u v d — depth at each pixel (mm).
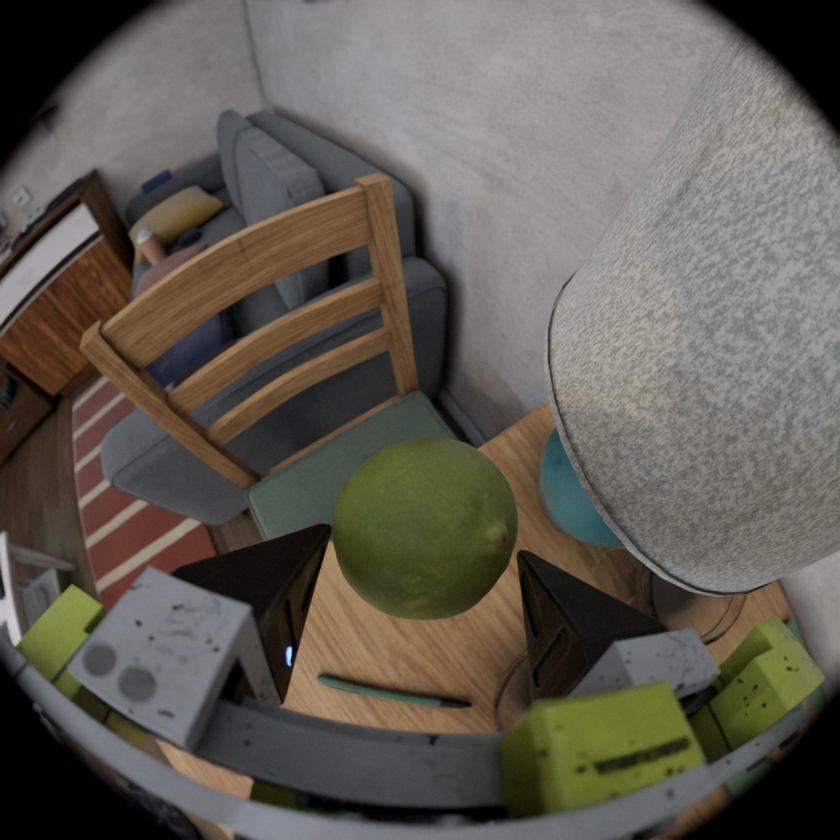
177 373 639
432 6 254
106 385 1241
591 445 119
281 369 585
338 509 103
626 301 94
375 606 92
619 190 285
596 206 325
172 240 986
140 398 338
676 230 69
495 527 85
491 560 85
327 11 388
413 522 83
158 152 974
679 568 99
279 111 1034
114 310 1140
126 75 540
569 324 133
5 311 642
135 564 895
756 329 52
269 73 866
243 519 1012
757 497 63
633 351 93
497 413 882
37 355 910
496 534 84
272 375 580
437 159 510
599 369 110
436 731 222
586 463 123
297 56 621
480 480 90
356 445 638
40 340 886
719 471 72
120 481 490
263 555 78
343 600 280
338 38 444
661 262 77
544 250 444
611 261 104
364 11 334
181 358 643
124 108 668
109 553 897
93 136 656
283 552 82
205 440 462
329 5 368
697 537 86
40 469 1027
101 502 987
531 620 88
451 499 85
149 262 991
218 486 709
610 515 117
